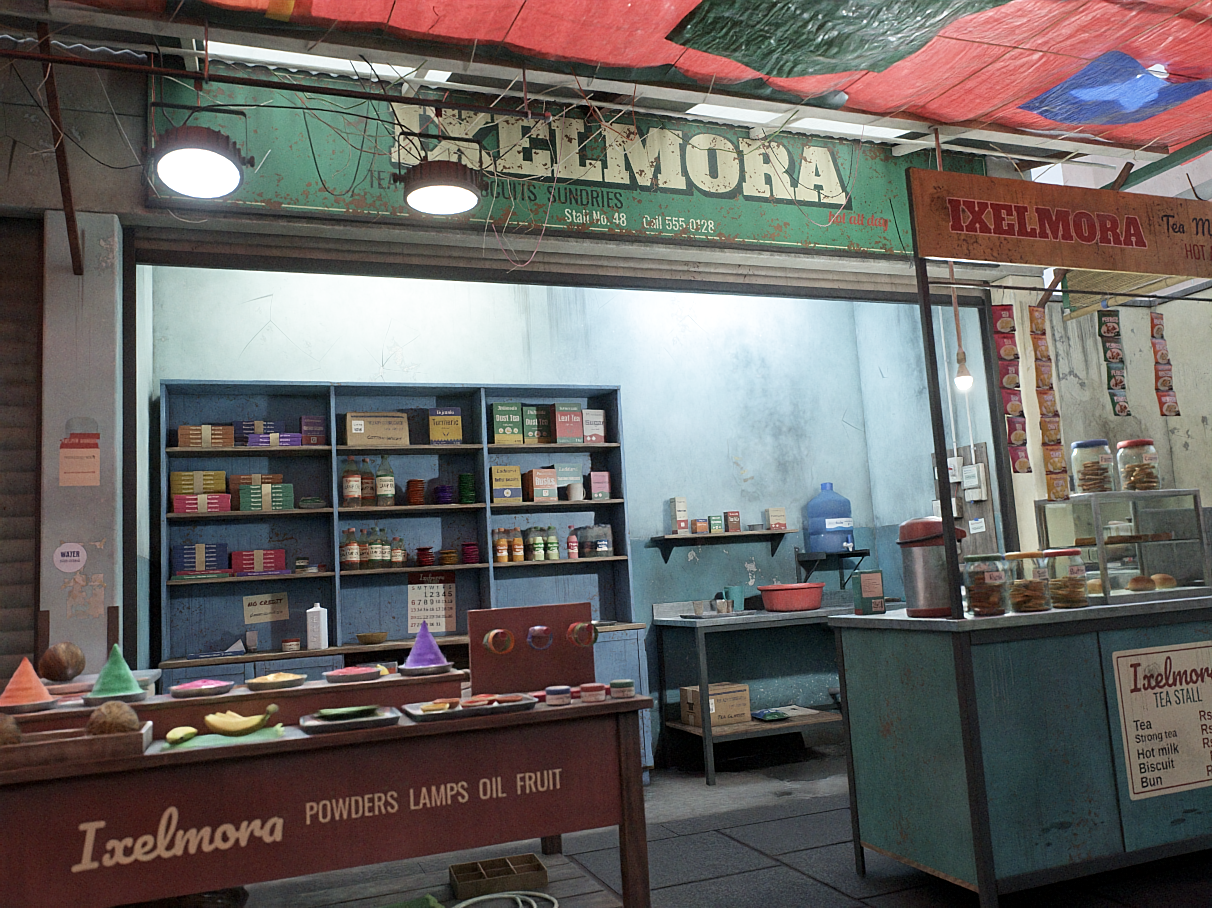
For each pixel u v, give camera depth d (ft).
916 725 9.526
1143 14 9.856
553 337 17.316
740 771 16.232
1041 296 15.869
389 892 8.818
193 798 6.607
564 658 8.847
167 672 13.271
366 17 9.380
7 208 10.747
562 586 16.705
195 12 9.124
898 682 9.780
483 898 8.412
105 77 11.204
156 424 14.807
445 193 9.583
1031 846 8.879
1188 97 11.791
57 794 6.331
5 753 6.166
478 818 7.259
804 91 11.250
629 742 7.707
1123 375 10.091
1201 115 12.430
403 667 7.974
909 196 9.459
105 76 11.205
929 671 9.331
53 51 11.044
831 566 18.697
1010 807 8.857
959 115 11.999
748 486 18.297
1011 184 9.839
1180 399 22.068
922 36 9.813
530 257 13.355
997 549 16.020
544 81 10.687
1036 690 9.147
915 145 14.524
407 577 15.796
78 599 10.368
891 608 16.913
